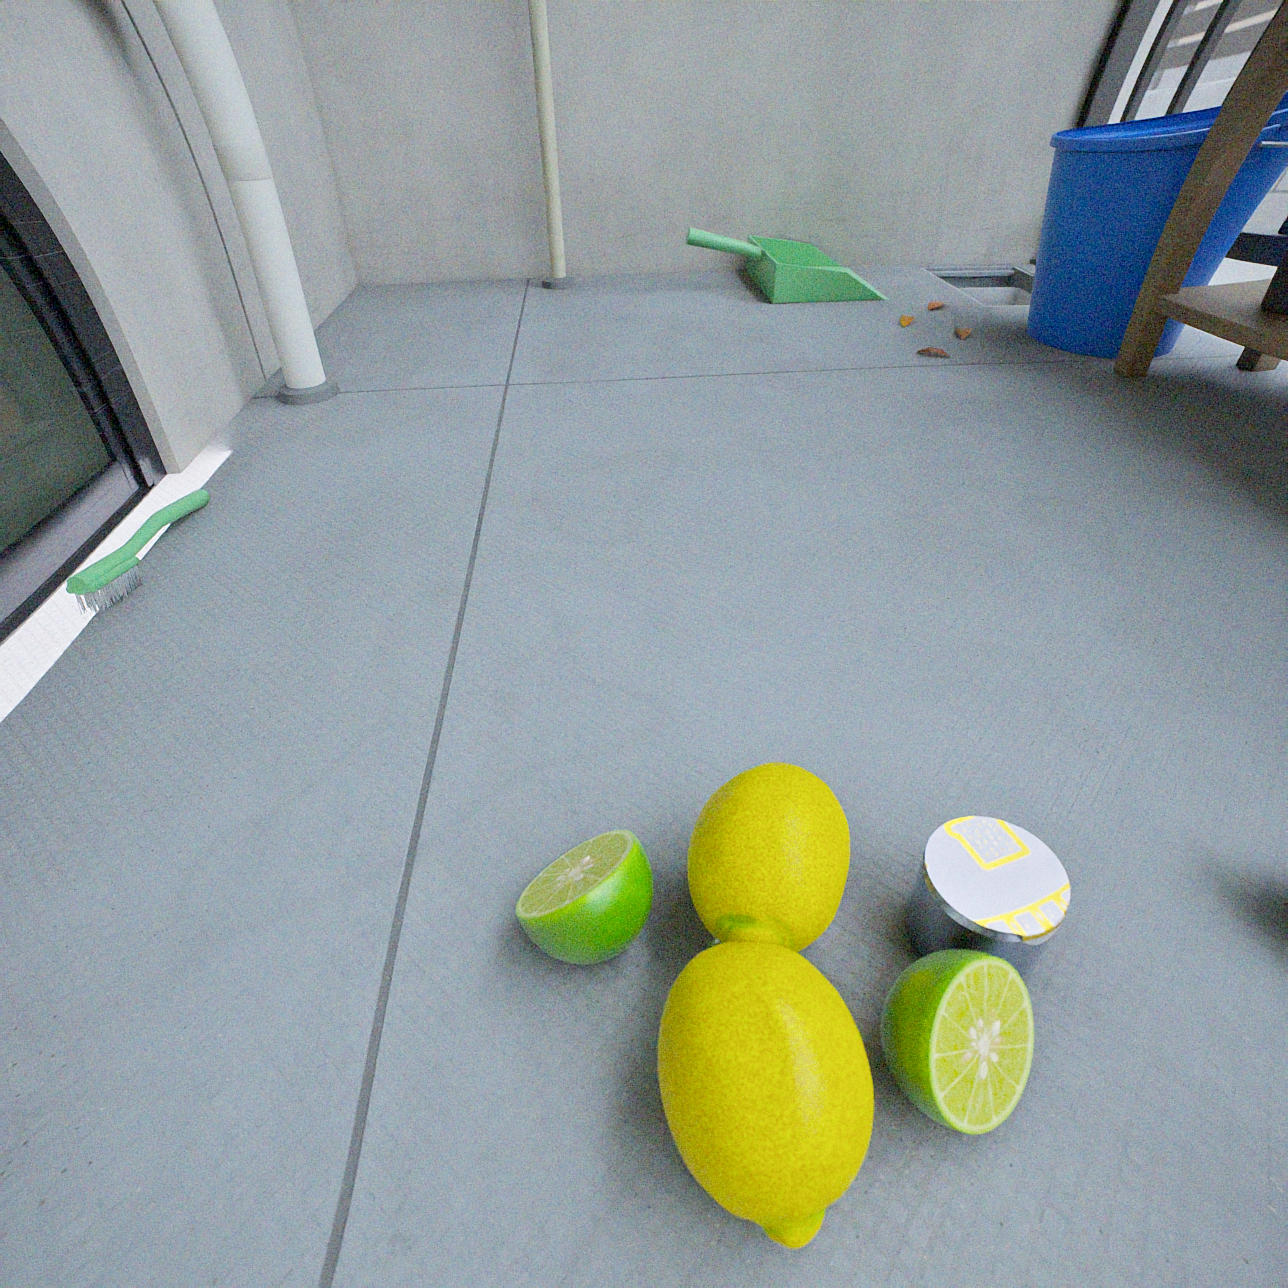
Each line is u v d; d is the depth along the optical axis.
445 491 0.734
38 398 0.648
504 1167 0.285
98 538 0.672
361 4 1.181
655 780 0.436
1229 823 0.405
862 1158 0.249
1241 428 0.826
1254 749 0.447
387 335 1.156
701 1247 0.264
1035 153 1.376
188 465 0.796
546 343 1.107
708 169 1.353
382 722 0.479
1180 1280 0.263
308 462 0.793
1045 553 0.625
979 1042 0.280
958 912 0.313
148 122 0.771
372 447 0.820
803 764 0.444
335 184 1.316
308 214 1.179
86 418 0.680
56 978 0.347
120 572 0.580
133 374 0.716
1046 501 0.696
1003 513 0.679
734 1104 0.242
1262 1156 0.289
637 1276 0.258
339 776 0.444
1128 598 0.572
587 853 0.356
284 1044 0.322
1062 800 0.420
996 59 1.288
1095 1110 0.296
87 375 0.669
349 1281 0.259
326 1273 0.262
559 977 0.345
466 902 0.376
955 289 1.321
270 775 0.445
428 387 0.967
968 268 1.467
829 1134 0.239
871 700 0.487
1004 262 1.490
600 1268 0.260
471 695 0.498
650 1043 0.321
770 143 1.335
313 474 0.770
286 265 0.852
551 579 0.608
